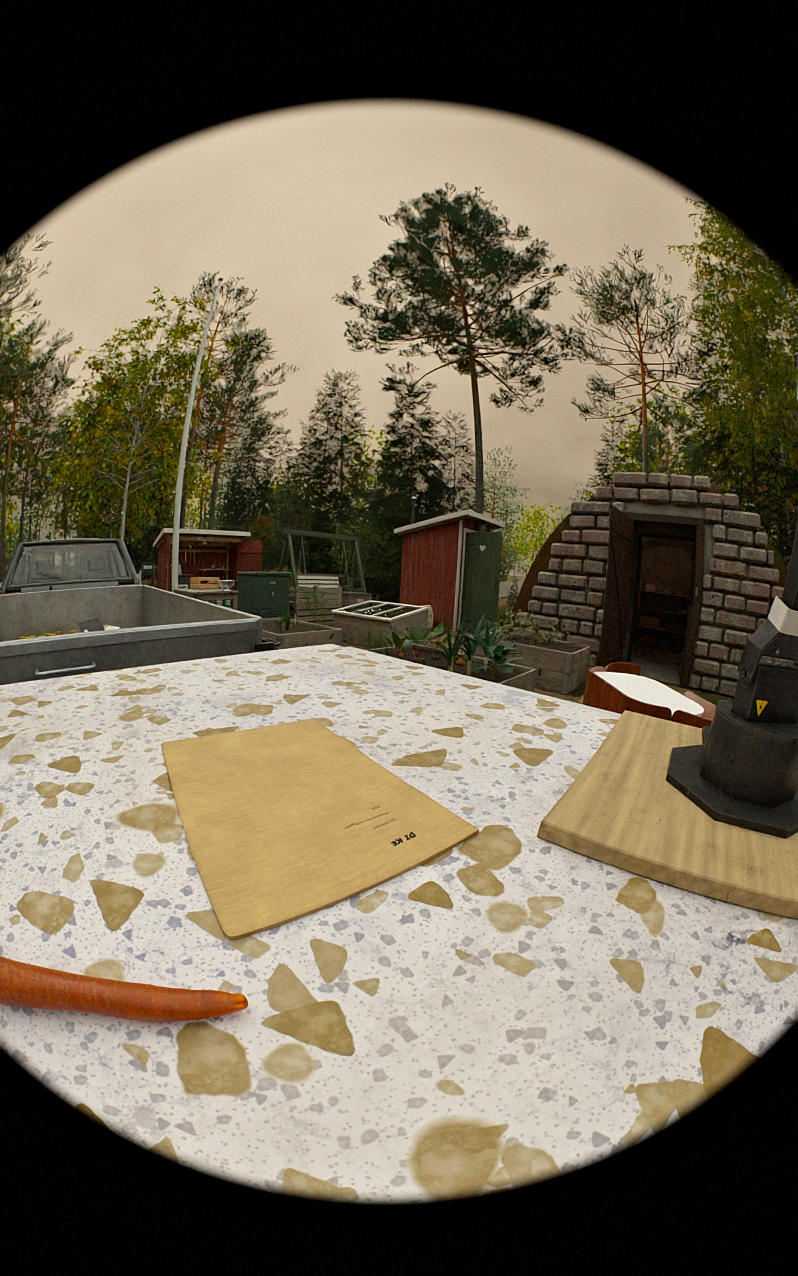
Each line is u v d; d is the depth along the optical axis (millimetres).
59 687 533
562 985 138
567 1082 78
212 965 145
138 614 2534
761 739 233
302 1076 90
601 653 3904
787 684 239
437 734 496
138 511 18485
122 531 14449
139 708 496
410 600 8140
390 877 233
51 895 150
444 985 148
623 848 228
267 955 160
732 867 175
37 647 668
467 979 151
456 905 210
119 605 2405
